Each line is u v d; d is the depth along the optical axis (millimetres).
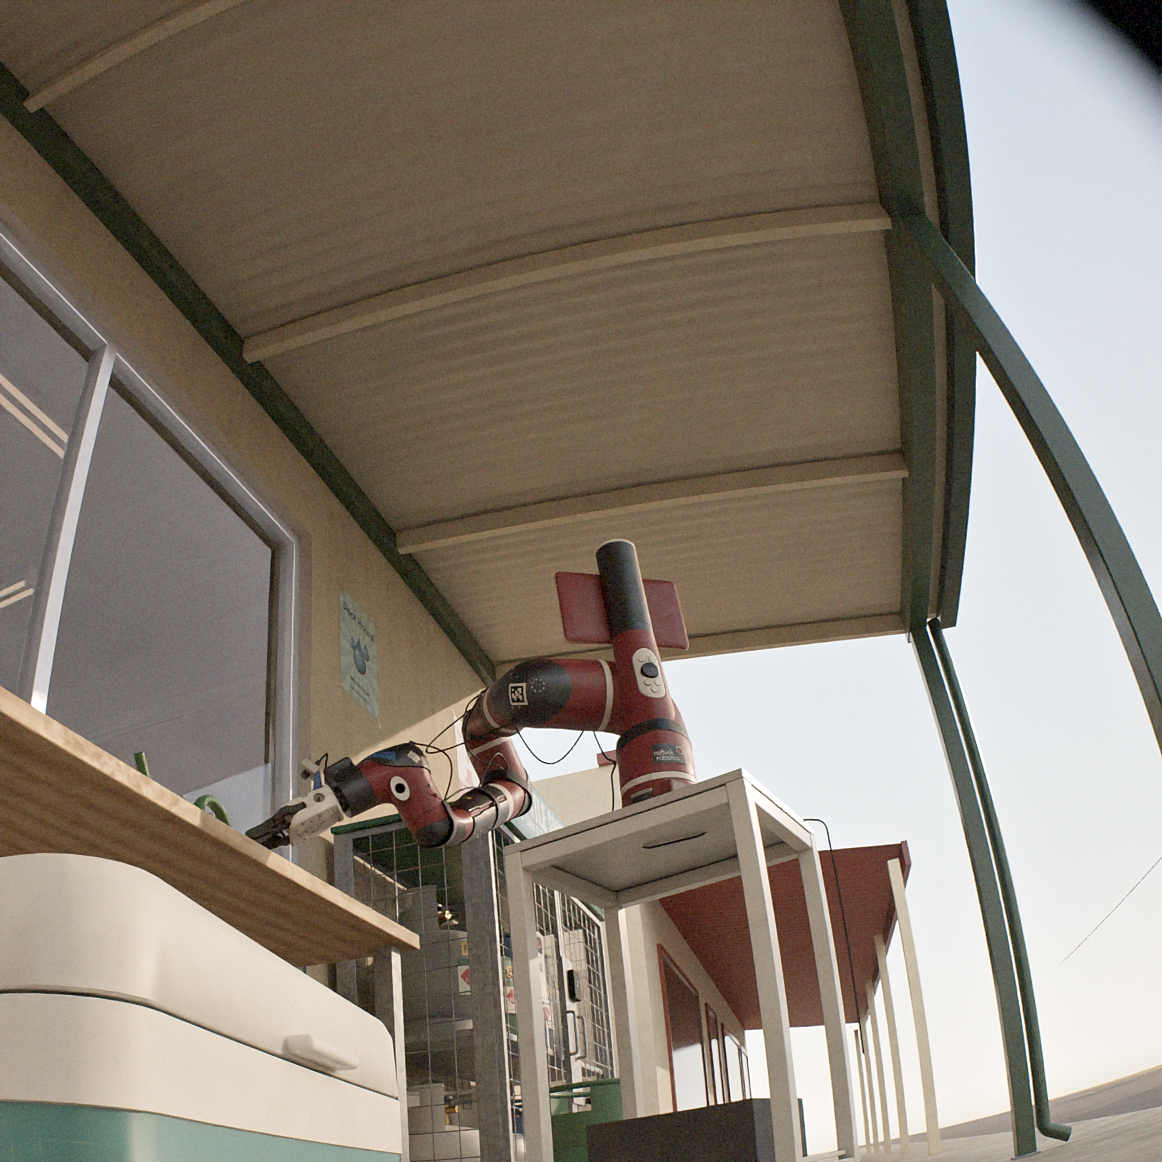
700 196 2268
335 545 3495
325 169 2313
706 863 1701
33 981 280
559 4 1715
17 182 1962
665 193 2291
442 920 2894
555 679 1723
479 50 1889
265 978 402
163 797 1235
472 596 4448
